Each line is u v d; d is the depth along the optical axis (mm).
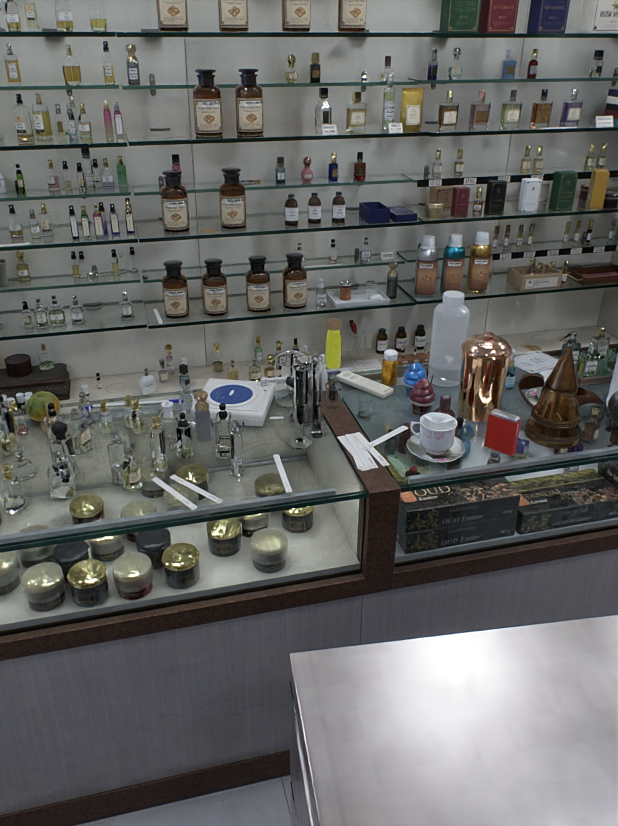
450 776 964
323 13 2393
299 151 2585
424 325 3057
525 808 926
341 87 2518
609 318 3194
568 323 3241
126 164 2460
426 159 2718
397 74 2545
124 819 1778
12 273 2534
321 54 2451
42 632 1471
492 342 1694
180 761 1759
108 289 2646
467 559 1677
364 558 1600
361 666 1126
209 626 1574
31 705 1552
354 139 2614
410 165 2713
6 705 1534
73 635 1484
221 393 1796
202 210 2597
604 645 1167
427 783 955
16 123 2170
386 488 1520
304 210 2692
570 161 2870
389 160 2684
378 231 2805
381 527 1558
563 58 2668
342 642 1705
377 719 1041
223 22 2130
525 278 2788
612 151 2896
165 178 2334
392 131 2397
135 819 1778
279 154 2573
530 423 1701
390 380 1929
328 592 1610
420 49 2525
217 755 1784
